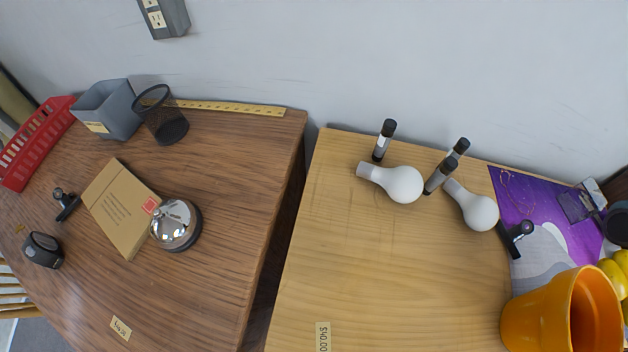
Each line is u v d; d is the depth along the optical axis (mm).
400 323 216
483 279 241
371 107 396
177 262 241
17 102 453
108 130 321
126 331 176
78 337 151
